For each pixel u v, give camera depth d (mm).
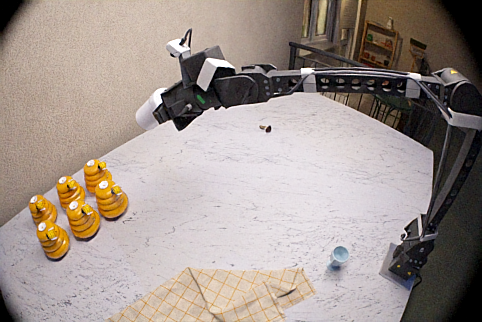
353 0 2809
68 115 783
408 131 2795
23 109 600
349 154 975
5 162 599
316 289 548
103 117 929
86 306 473
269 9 1421
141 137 1040
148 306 501
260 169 894
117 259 598
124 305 498
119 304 497
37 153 722
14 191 669
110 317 456
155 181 837
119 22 759
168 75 1107
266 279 564
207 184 833
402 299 482
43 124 701
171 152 960
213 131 1075
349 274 572
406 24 2999
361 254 617
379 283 537
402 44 3306
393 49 3303
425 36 2839
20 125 613
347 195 798
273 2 1411
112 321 449
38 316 402
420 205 745
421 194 790
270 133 1071
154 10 847
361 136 1088
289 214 740
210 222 715
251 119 1158
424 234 404
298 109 1256
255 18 1368
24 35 467
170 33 982
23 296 431
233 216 734
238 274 579
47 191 820
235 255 633
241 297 523
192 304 519
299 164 918
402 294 494
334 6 2430
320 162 930
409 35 3087
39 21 488
